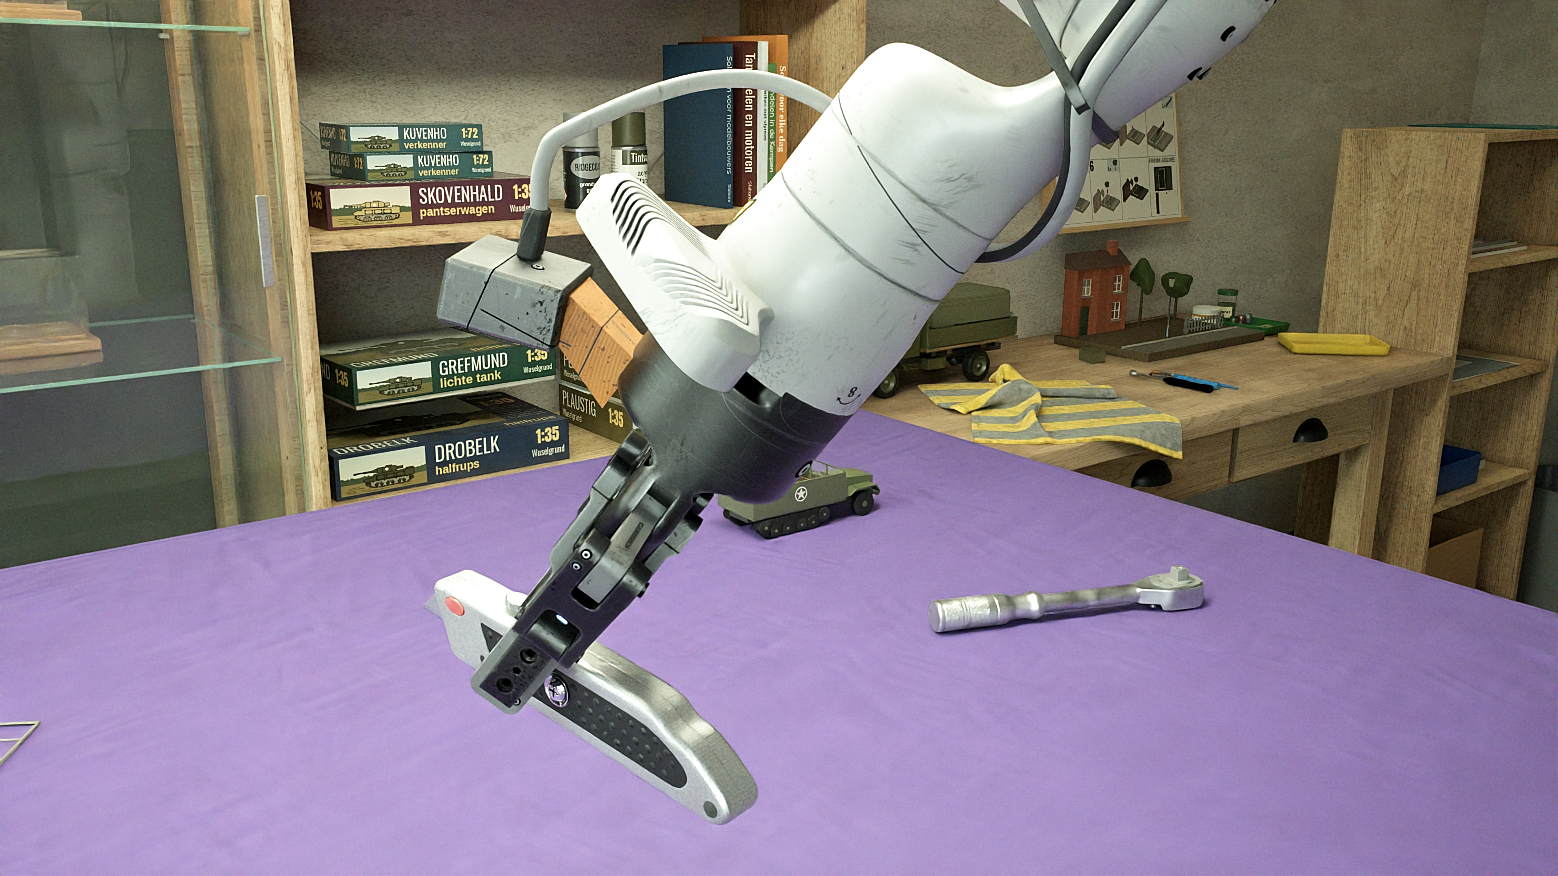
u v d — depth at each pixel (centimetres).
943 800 86.0
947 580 123.5
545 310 44.9
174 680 102.1
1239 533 137.3
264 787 87.0
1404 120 367.3
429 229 168.1
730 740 93.4
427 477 178.4
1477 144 267.6
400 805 84.9
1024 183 41.2
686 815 83.9
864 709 98.2
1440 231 275.7
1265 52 321.7
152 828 82.3
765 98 198.3
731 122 195.4
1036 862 79.4
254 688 100.8
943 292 43.7
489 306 45.1
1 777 88.3
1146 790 87.5
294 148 155.5
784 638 110.4
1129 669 105.3
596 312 46.2
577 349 46.1
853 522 139.4
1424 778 89.7
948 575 124.8
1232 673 104.9
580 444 199.1
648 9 216.0
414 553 129.3
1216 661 107.0
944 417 220.2
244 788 86.9
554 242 214.3
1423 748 93.7
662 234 41.0
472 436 181.2
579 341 46.0
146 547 130.4
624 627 112.3
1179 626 113.8
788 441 44.4
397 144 171.5
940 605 111.0
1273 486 366.1
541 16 204.9
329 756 90.9
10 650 107.3
